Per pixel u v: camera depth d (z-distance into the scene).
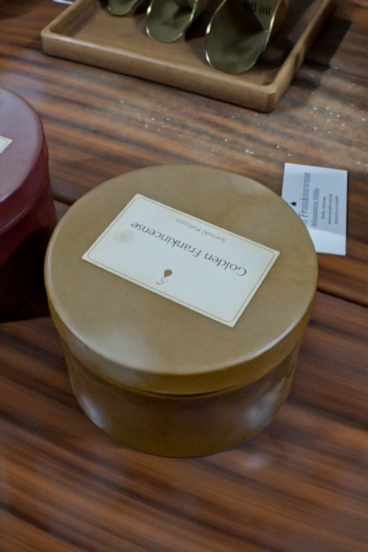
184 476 0.334
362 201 0.464
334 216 0.453
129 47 0.571
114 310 0.301
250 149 0.497
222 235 0.330
